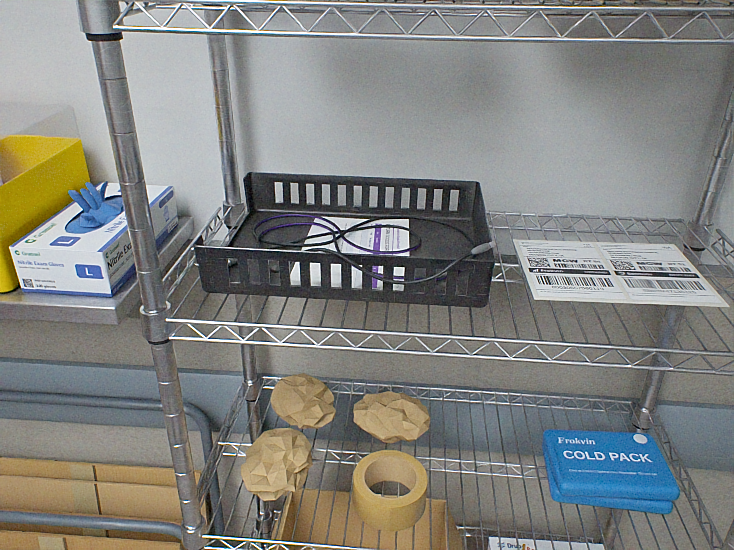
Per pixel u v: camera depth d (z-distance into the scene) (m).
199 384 1.212
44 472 1.341
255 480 0.900
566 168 0.962
